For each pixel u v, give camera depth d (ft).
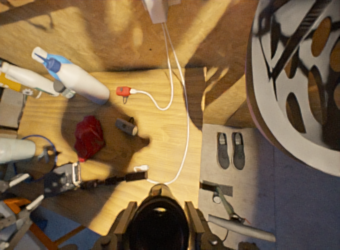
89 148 1.521
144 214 0.264
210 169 3.732
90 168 1.581
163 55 1.361
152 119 1.454
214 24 0.958
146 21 1.020
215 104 2.401
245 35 1.003
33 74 1.688
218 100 2.213
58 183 1.518
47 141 1.894
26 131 2.082
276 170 3.279
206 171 3.754
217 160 3.649
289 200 3.100
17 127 5.653
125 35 1.186
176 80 1.454
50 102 2.037
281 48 0.726
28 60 1.915
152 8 0.770
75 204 1.550
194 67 1.470
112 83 1.728
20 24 1.258
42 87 1.789
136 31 1.125
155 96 1.497
